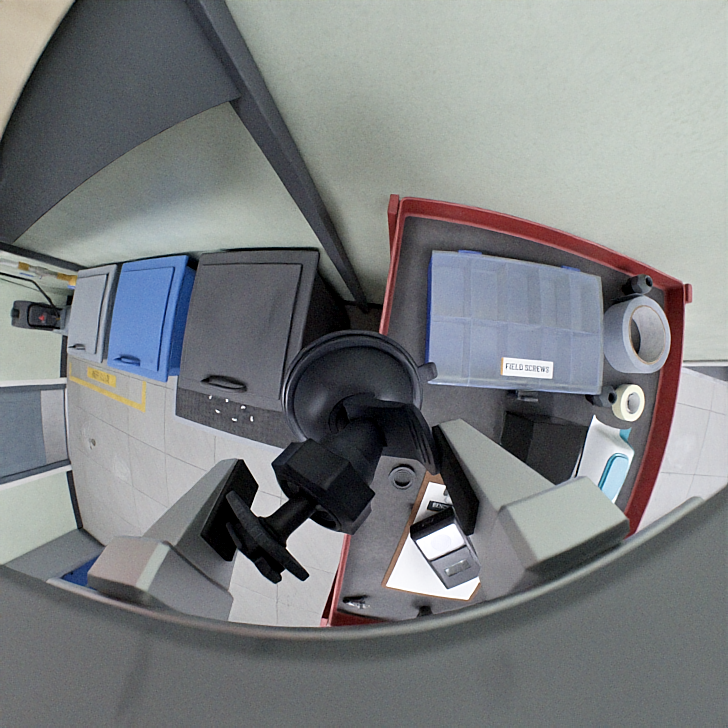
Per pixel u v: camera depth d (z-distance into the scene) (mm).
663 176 126
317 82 145
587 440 278
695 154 92
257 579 1284
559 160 172
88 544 1477
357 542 335
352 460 58
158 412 1324
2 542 888
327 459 53
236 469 61
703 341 397
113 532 1530
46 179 52
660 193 144
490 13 71
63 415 1538
